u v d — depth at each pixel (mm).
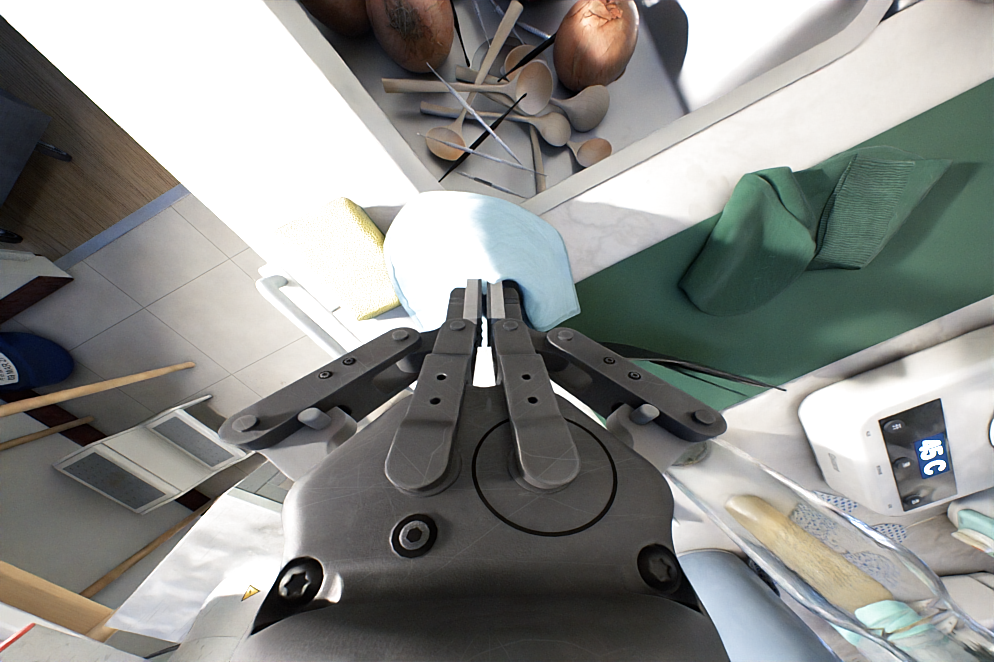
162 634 418
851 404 234
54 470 984
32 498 911
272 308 1015
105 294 969
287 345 1062
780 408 276
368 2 233
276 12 163
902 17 181
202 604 402
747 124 195
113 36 163
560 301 196
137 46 165
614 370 83
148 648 895
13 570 535
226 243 938
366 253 184
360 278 188
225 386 1101
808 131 199
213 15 163
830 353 254
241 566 382
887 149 200
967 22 183
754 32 231
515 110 295
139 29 163
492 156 305
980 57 190
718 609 276
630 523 55
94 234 908
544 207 204
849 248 212
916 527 345
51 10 158
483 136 298
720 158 201
